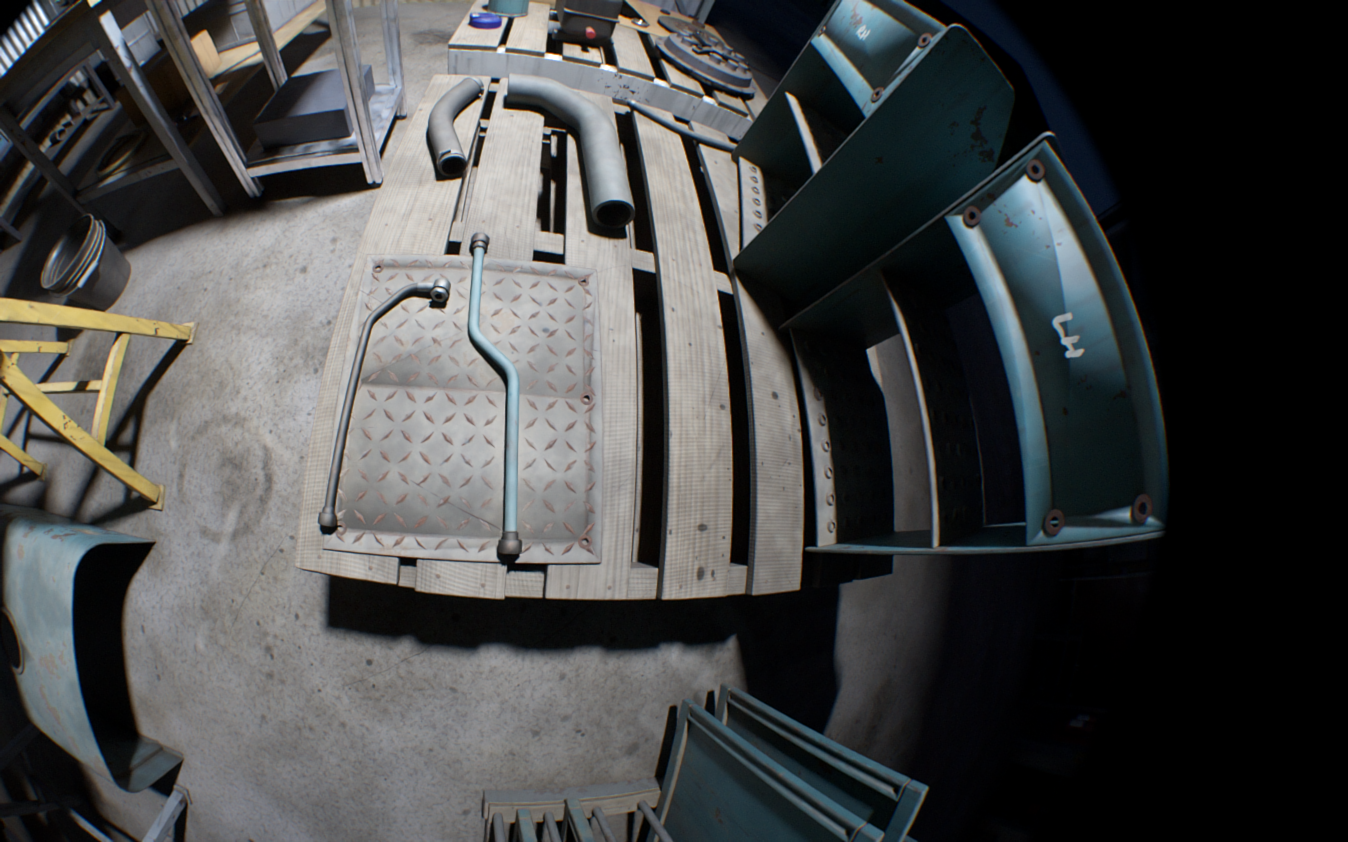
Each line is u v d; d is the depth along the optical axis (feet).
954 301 1.189
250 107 3.152
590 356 1.808
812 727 2.459
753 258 1.917
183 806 1.594
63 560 1.300
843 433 1.851
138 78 1.002
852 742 2.445
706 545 1.714
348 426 1.627
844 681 2.578
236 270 2.694
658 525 2.116
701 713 1.978
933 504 0.991
